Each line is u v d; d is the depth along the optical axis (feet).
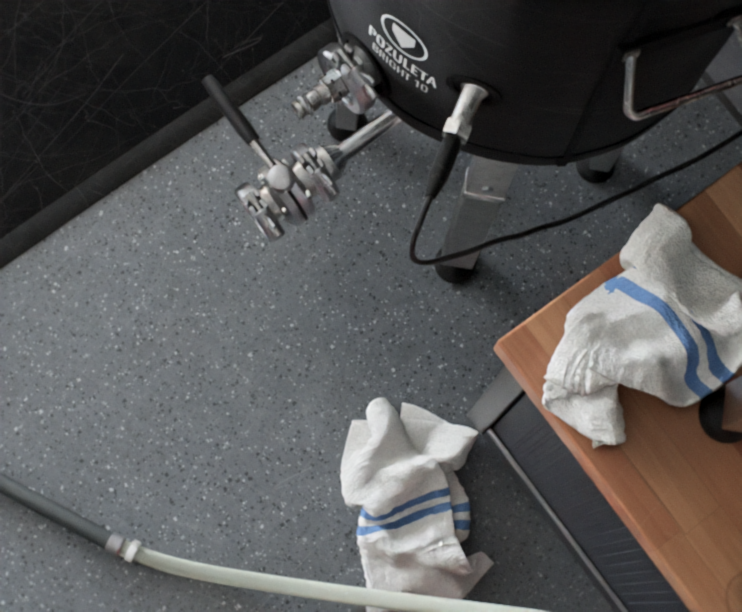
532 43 2.990
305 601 4.994
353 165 5.372
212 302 5.230
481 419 4.850
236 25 5.461
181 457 5.094
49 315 5.194
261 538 5.039
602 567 4.680
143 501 5.052
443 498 5.020
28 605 4.946
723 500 3.574
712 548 3.545
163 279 5.242
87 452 5.084
